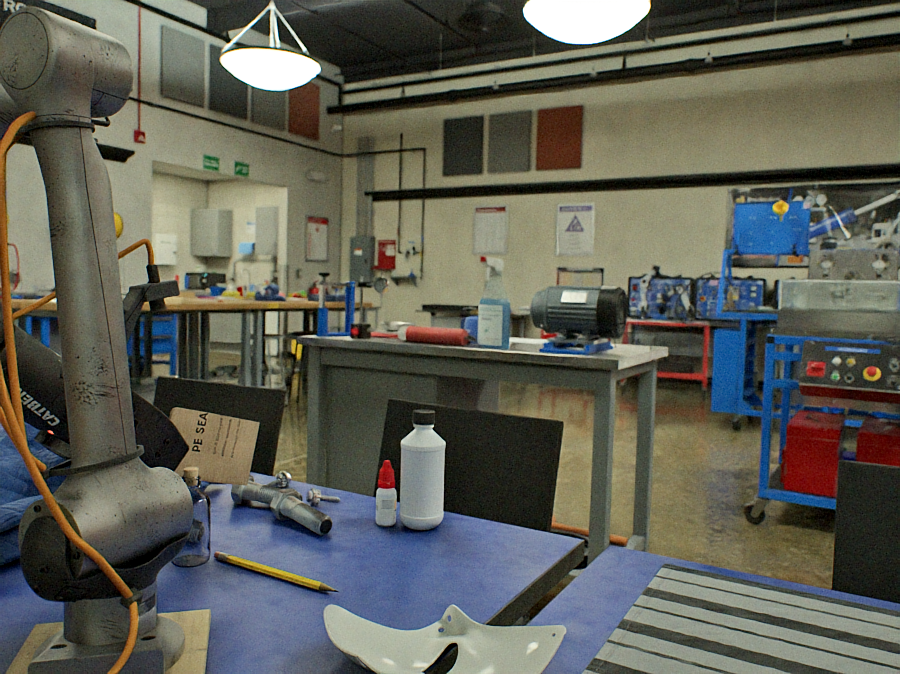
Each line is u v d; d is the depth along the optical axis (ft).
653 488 12.906
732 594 2.388
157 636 1.781
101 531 1.671
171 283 2.364
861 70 25.039
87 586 1.653
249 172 30.964
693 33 27.746
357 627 1.970
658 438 17.388
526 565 2.599
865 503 3.558
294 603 2.239
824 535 10.593
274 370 23.137
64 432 2.189
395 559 2.623
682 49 27.969
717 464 14.871
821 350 10.080
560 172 30.613
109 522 1.697
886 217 24.805
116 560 1.728
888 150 24.730
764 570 9.176
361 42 31.934
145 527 1.783
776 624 2.177
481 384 9.045
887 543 3.494
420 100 32.450
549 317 7.605
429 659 1.880
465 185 32.890
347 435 8.742
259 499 3.184
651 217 28.790
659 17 28.068
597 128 29.749
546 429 4.575
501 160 31.773
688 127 27.963
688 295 27.081
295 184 33.469
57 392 2.155
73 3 23.852
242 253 37.705
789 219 18.915
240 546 2.711
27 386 2.101
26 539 1.664
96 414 1.751
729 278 20.006
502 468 4.720
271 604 2.228
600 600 2.320
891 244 24.766
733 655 1.983
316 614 2.168
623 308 7.559
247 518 3.036
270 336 19.590
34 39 1.680
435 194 33.564
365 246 35.298
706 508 11.779
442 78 33.002
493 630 1.921
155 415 2.384
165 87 26.903
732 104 27.146
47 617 2.104
